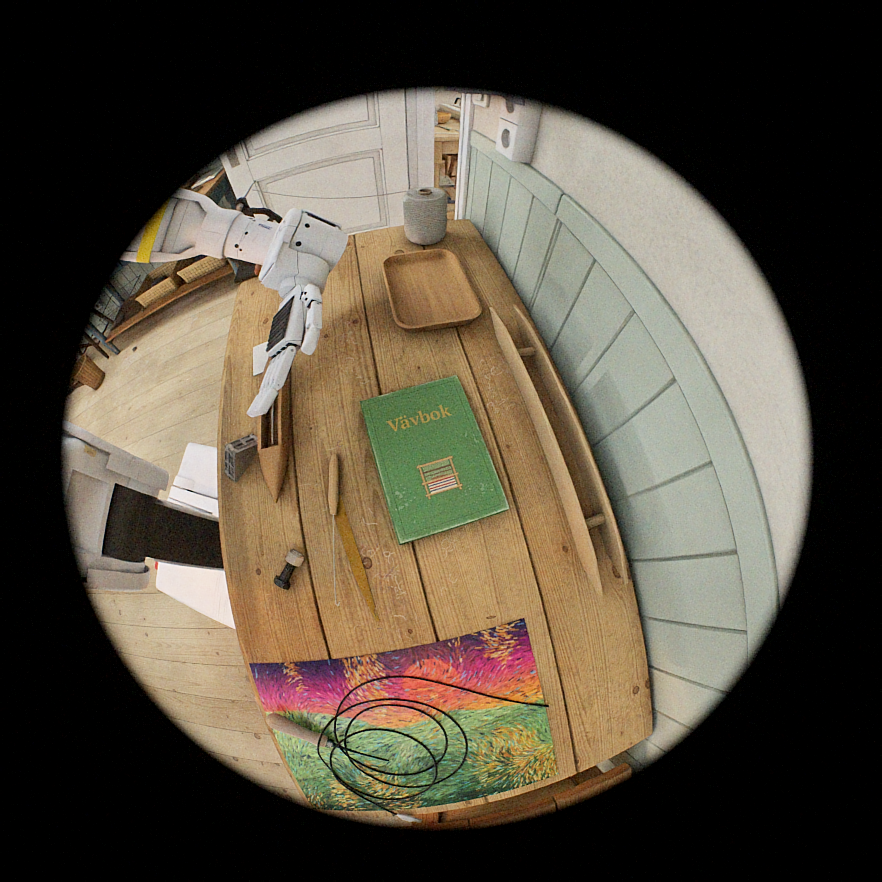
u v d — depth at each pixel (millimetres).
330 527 402
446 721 318
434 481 405
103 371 1378
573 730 306
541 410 416
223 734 786
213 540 507
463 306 519
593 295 349
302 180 973
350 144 861
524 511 412
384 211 1294
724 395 199
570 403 466
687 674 255
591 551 356
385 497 397
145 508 353
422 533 383
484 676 340
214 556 507
